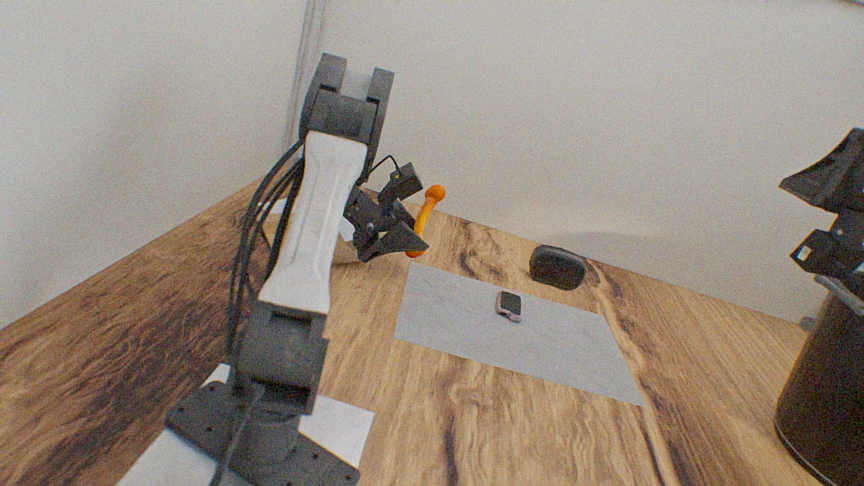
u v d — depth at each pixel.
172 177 0.816
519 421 0.669
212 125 0.889
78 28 0.545
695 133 1.151
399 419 0.613
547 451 0.633
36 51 0.504
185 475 0.456
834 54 1.056
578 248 1.293
